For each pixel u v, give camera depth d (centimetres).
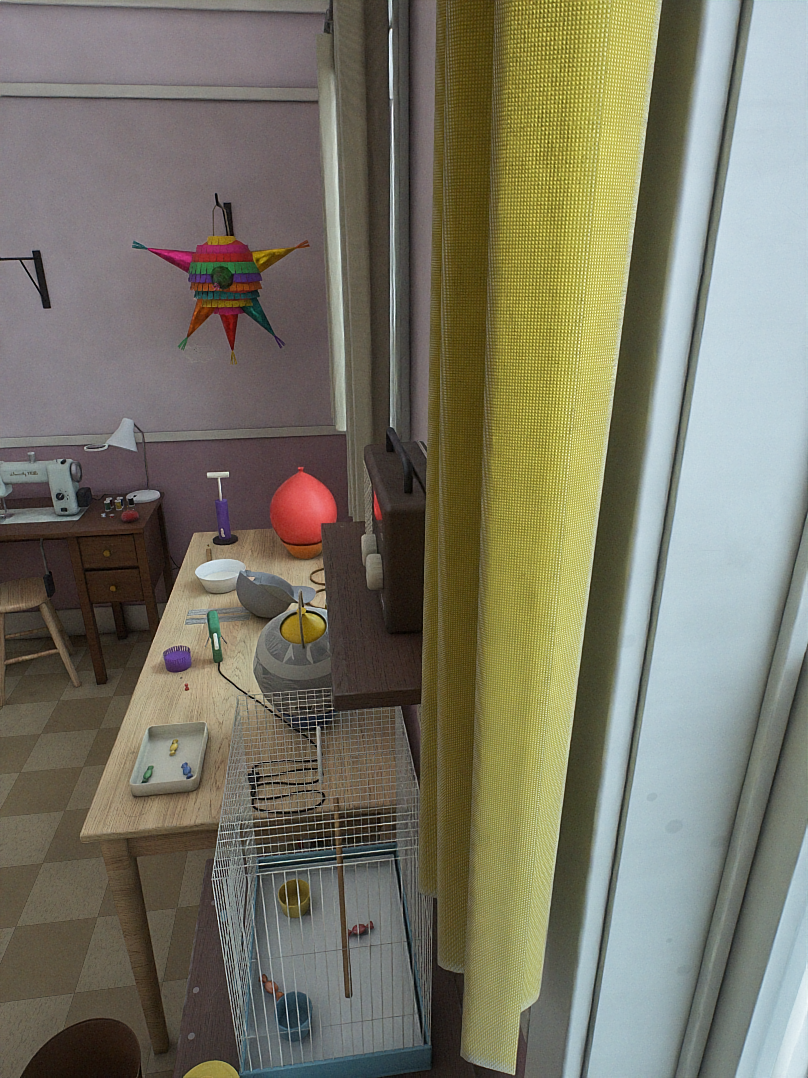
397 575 70.3
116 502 306.5
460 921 55.8
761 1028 53.3
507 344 31.6
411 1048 94.4
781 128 33.0
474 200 35.7
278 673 152.3
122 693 308.8
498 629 37.3
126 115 275.0
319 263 305.0
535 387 32.0
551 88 27.5
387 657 69.2
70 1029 149.8
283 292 307.6
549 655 37.1
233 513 343.5
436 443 48.3
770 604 43.6
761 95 32.4
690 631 43.6
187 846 147.0
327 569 88.5
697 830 50.5
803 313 36.7
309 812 142.7
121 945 196.4
